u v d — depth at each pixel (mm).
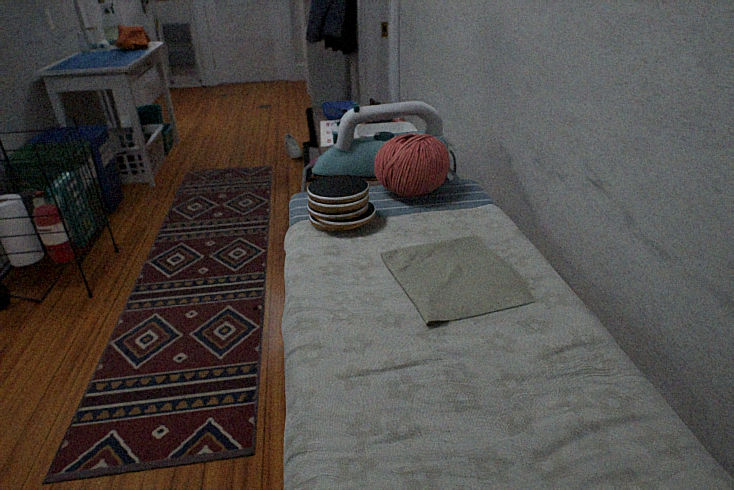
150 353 1872
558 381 510
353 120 968
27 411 1652
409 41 1685
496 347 556
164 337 1949
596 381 508
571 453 435
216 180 3315
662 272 561
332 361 542
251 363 1812
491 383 510
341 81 3879
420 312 601
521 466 427
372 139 1002
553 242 808
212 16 5490
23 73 2766
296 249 747
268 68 5842
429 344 563
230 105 5016
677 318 544
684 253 525
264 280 2274
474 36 1075
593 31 647
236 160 3649
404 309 620
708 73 472
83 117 3474
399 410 483
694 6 481
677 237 532
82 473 1439
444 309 610
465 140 1200
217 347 1891
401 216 838
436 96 1417
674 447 437
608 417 469
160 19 5433
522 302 623
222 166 3551
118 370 1799
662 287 563
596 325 579
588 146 683
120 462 1468
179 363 1822
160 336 1955
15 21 2735
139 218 2869
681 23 499
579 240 729
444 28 1282
